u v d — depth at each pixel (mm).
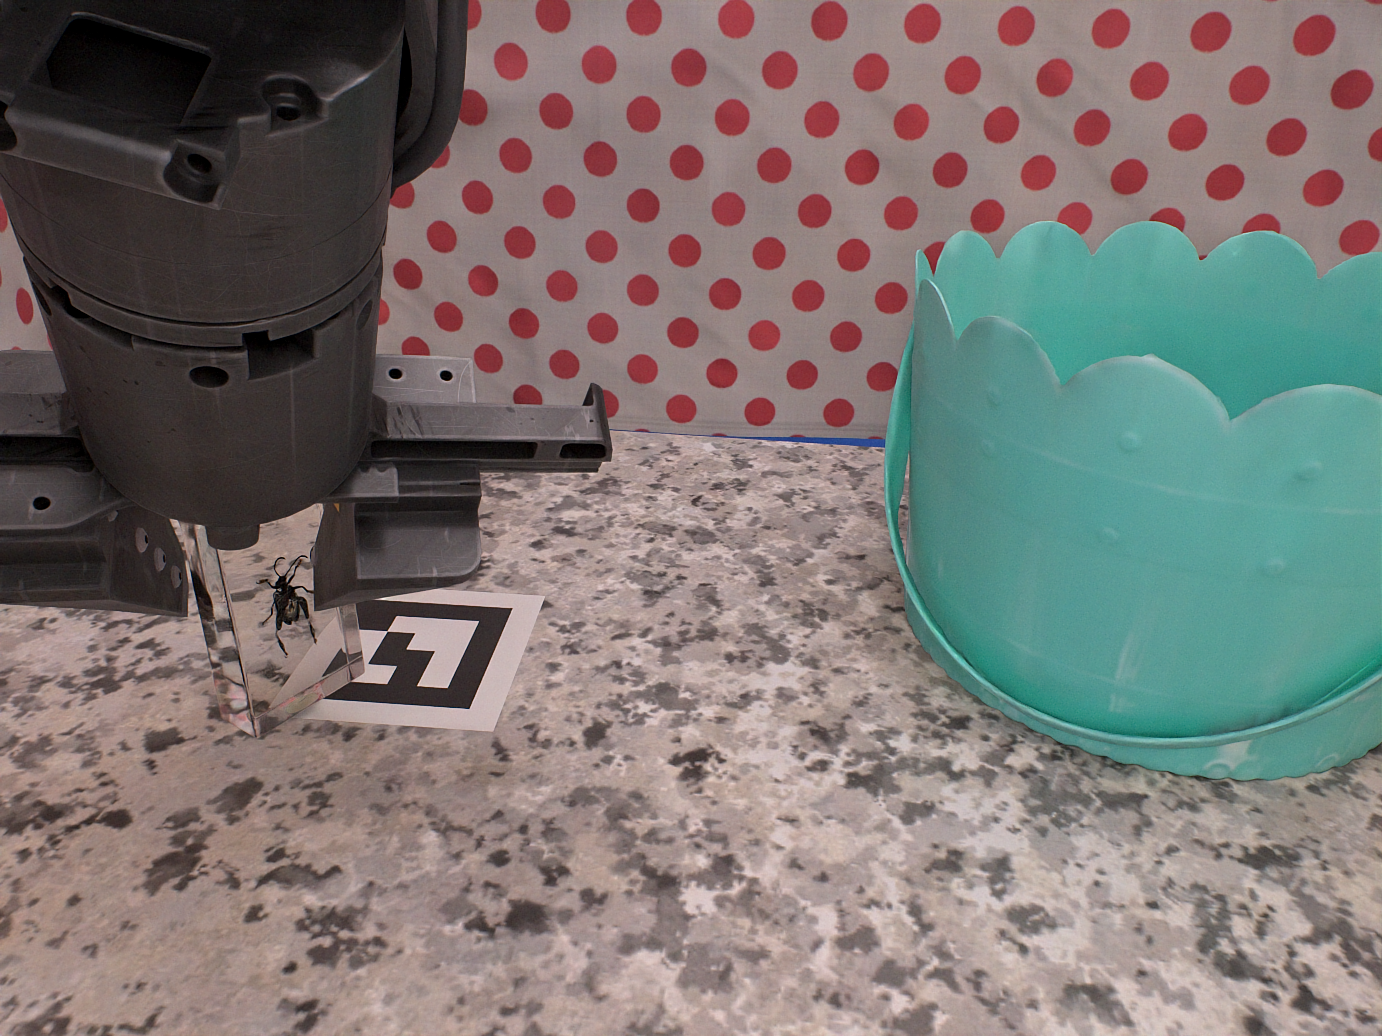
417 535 248
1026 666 317
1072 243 407
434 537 249
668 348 514
